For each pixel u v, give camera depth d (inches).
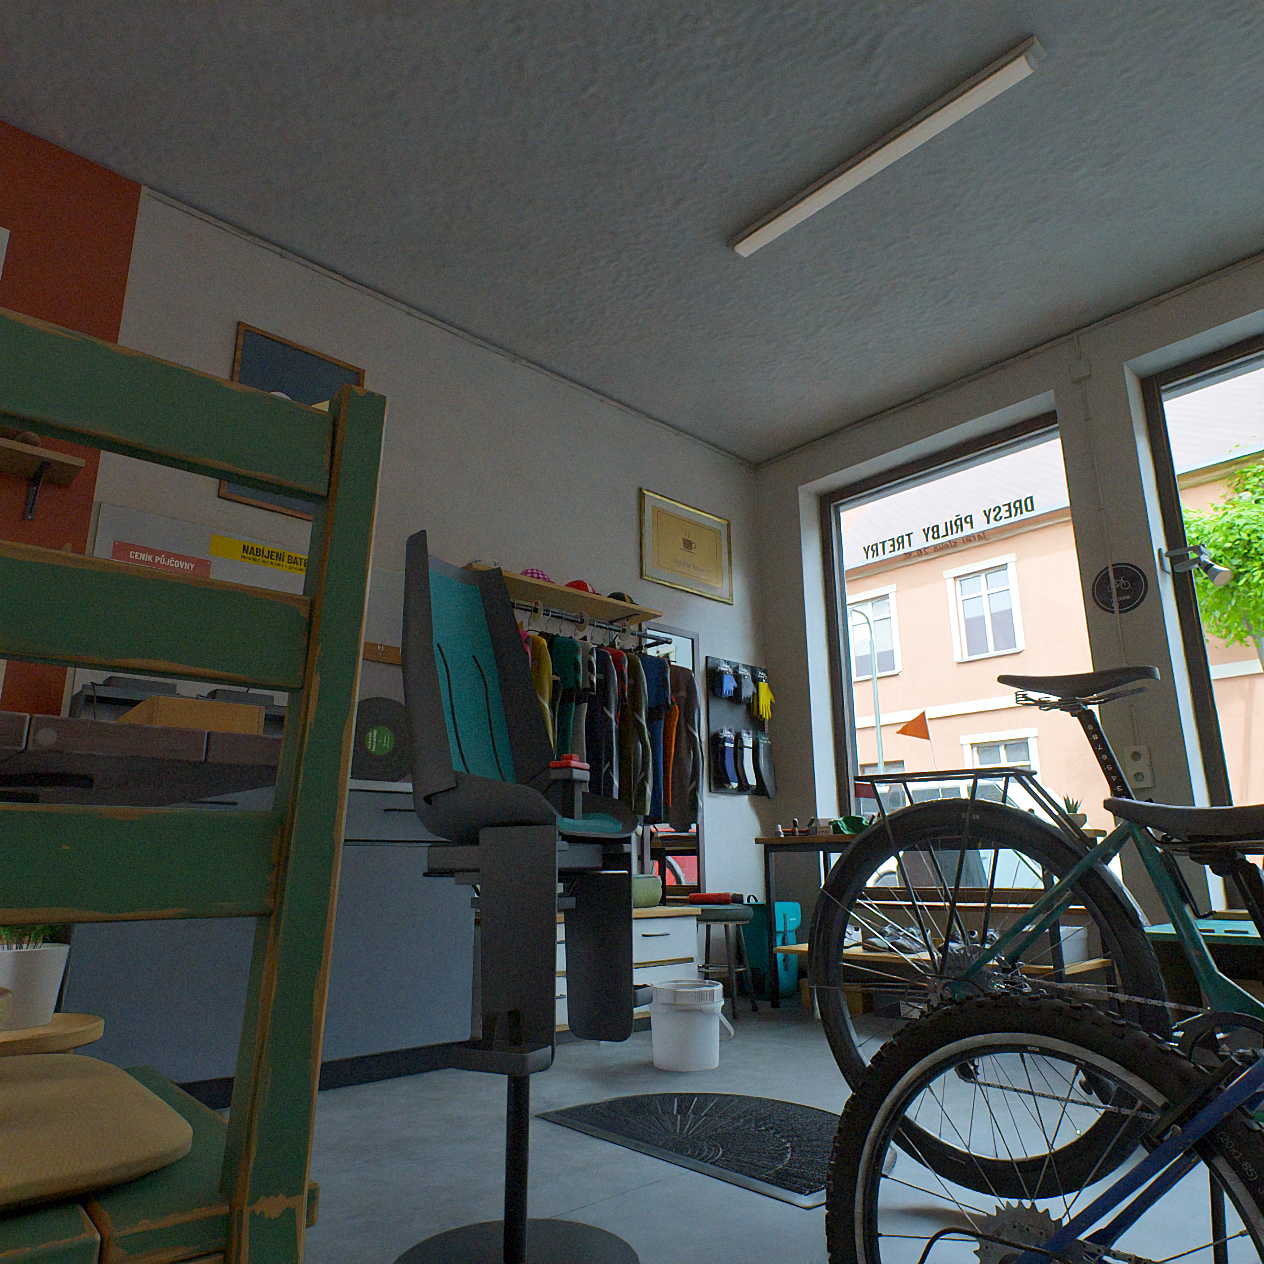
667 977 139.50
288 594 19.47
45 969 64.71
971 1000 38.18
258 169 121.18
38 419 16.57
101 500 112.63
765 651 200.55
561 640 139.04
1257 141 117.82
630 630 153.78
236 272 130.92
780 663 196.82
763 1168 73.38
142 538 114.59
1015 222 132.45
